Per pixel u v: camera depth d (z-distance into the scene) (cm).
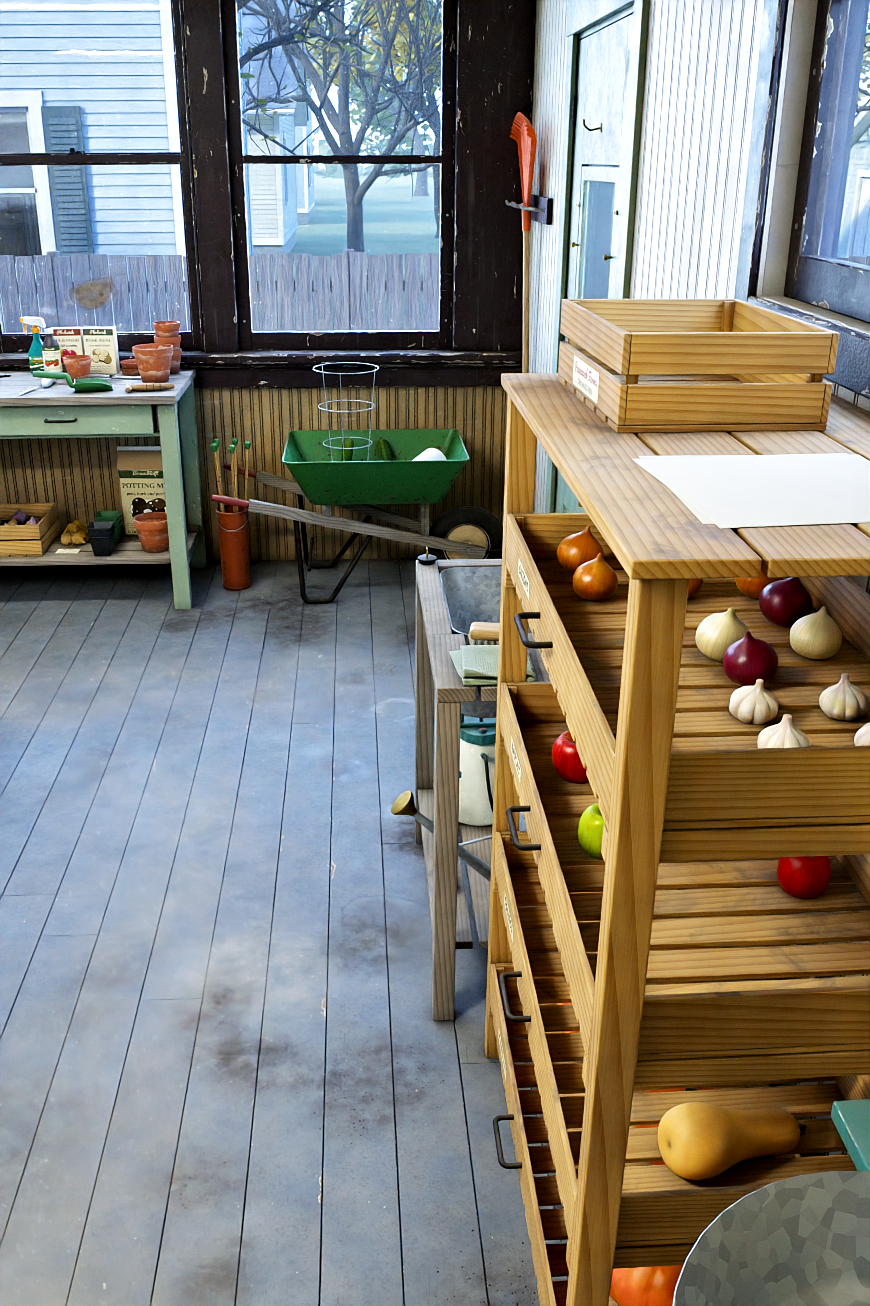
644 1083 125.3
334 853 295.7
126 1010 240.5
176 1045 231.1
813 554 97.2
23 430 421.9
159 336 451.4
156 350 431.6
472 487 501.4
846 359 161.3
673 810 111.3
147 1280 181.8
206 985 248.0
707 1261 65.7
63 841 300.0
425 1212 194.4
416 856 294.6
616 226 307.5
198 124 436.1
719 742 127.1
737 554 96.9
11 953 257.4
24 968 252.7
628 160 283.5
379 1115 214.5
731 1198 134.0
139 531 452.1
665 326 169.3
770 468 123.6
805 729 130.2
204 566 499.4
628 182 284.1
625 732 103.3
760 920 145.8
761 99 191.7
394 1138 209.4
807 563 96.3
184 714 368.8
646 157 273.3
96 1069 224.7
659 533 102.2
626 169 285.8
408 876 286.4
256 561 507.9
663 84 256.9
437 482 442.6
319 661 407.9
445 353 471.8
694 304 168.4
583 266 360.1
